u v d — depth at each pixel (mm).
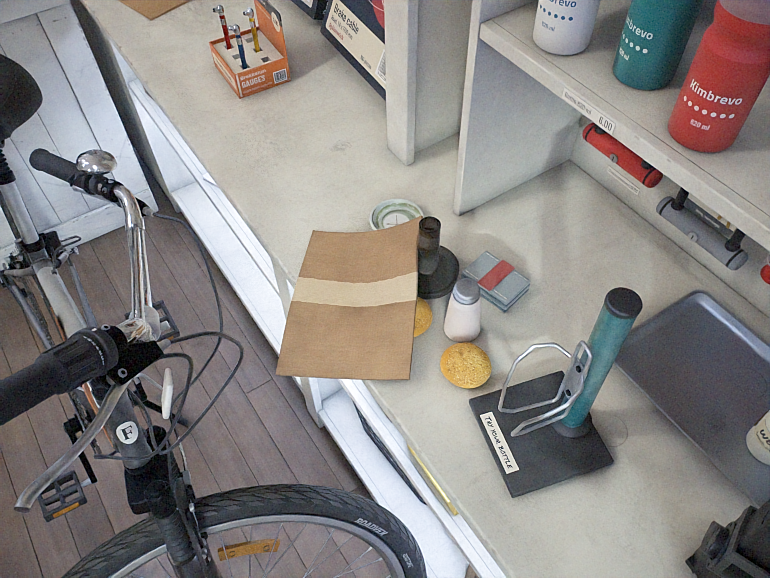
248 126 1334
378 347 992
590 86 794
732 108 668
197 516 1004
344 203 1200
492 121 1042
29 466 1765
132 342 629
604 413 942
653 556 824
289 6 1603
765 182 691
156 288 2121
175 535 931
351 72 1440
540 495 871
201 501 1015
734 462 892
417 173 1245
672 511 857
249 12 1334
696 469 891
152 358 633
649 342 1008
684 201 1031
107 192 938
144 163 2478
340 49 1433
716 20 628
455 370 953
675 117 718
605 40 851
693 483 879
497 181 1170
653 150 727
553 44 820
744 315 1041
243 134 1319
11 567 1611
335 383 1740
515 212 1181
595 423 933
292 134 1317
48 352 559
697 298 1048
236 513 1022
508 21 880
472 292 938
